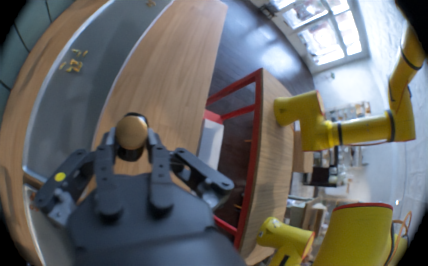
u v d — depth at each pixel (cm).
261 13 298.9
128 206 5.3
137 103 23.6
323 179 237.9
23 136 7.7
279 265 28.0
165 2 28.2
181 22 31.2
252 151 51.6
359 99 306.2
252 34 227.0
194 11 34.5
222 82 158.5
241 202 153.4
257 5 293.6
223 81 159.7
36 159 9.7
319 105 41.2
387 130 17.8
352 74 331.3
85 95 17.4
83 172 6.8
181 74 29.7
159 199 5.6
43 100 11.4
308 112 45.1
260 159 47.8
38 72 9.7
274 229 41.5
